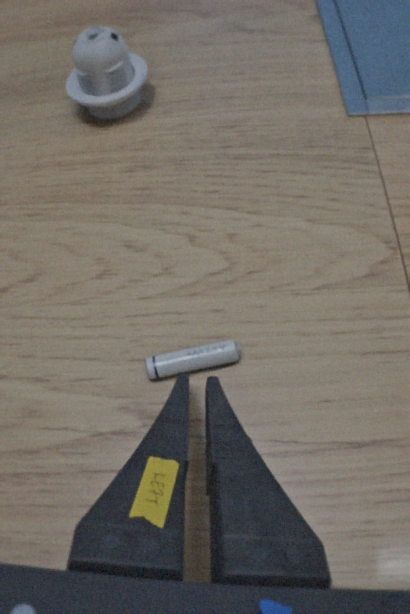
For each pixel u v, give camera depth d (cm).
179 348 23.9
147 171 29.8
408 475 19.8
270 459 20.9
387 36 33.4
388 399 21.4
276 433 21.4
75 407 23.2
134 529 13.2
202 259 26.2
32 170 31.3
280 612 10.9
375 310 23.5
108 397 23.2
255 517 14.1
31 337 25.3
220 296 25.0
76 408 23.2
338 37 33.8
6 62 38.3
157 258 26.6
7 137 33.4
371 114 29.7
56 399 23.5
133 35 37.4
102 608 10.5
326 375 22.3
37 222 29.0
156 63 35.1
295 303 24.3
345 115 30.1
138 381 23.4
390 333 22.9
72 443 22.4
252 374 22.8
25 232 28.8
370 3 35.7
